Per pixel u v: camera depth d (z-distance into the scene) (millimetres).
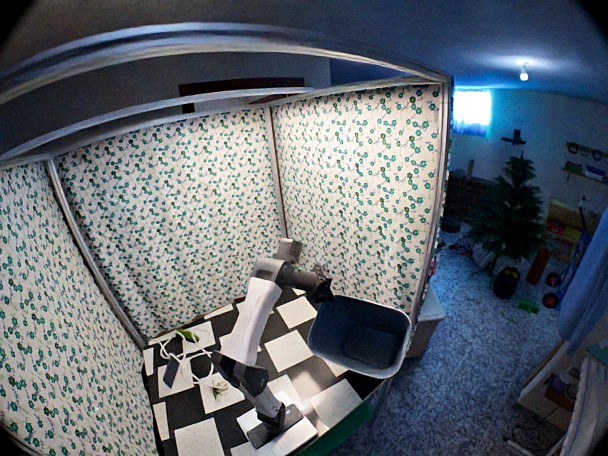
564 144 2047
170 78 1078
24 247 343
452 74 2169
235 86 1312
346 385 778
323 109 746
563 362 763
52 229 512
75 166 617
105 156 676
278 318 1123
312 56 1541
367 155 676
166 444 564
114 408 464
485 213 2109
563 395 676
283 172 1125
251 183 1105
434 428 1135
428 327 1446
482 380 1338
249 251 1242
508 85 2183
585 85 1043
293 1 724
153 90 1049
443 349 1675
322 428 640
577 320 642
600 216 1770
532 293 1957
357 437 1188
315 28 1055
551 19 442
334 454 1105
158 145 792
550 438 738
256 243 1242
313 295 612
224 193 1043
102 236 759
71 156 595
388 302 811
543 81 1487
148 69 983
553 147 2205
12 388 156
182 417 668
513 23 632
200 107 2452
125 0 420
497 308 1918
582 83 1035
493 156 3060
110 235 785
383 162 645
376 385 761
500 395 1184
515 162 1781
